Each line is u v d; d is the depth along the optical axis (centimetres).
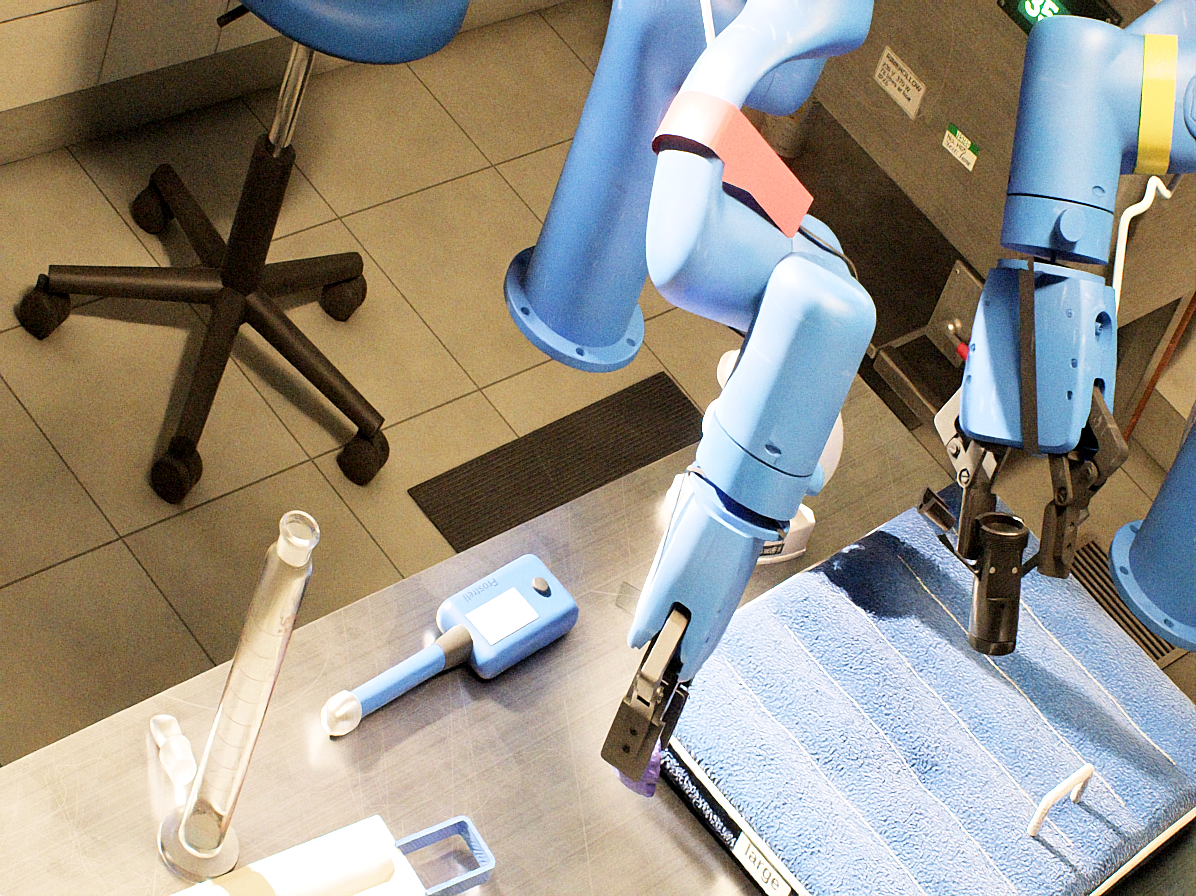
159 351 369.4
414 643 218.3
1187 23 215.1
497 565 227.1
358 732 210.4
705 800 216.2
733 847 215.5
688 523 195.3
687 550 195.2
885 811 217.7
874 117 377.6
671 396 401.6
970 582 239.0
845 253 401.0
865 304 192.8
